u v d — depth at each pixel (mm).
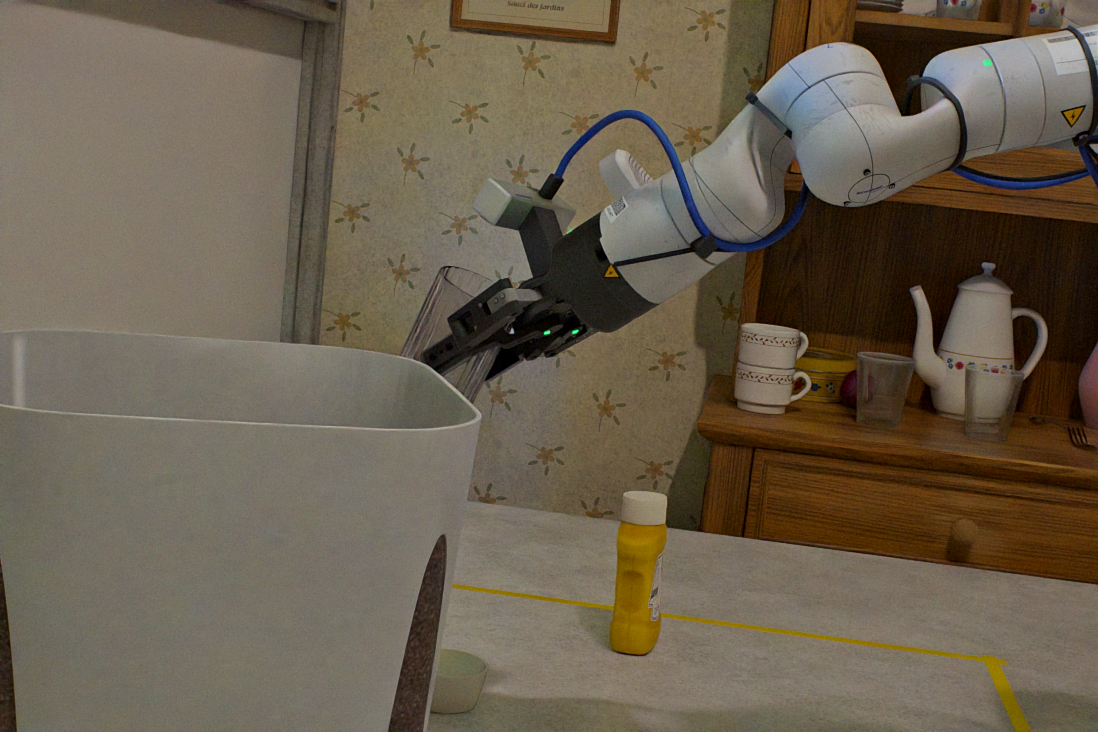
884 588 1796
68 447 797
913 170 977
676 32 2417
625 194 1090
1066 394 2368
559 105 2458
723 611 1640
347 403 1115
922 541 2014
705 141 2432
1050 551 1992
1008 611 1752
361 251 2536
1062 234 2338
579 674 1401
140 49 1443
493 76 2467
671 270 1033
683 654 1487
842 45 987
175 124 1549
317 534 840
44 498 802
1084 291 2344
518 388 2527
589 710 1315
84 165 1356
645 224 1027
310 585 846
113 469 805
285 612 846
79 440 797
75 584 814
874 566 1891
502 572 1700
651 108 2438
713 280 2459
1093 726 1402
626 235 1033
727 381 2385
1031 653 1603
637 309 1061
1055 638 1666
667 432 2501
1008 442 2091
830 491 2023
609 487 2527
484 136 2482
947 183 2084
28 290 1281
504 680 1366
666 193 1025
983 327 2214
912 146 959
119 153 1426
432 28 2472
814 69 979
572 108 2456
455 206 2503
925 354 2229
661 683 1400
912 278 2379
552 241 1100
